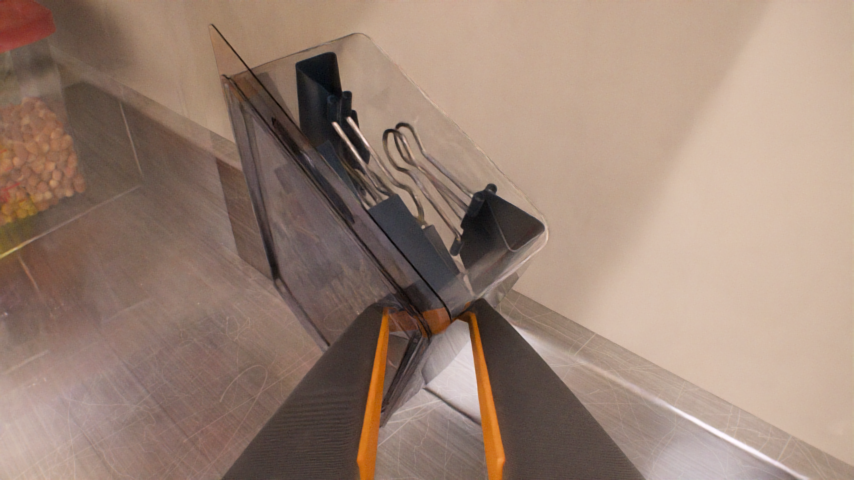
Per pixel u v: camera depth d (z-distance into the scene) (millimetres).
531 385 102
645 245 218
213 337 381
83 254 452
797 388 198
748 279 194
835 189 157
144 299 410
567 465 79
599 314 253
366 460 85
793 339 191
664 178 199
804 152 160
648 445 242
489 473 93
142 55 453
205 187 437
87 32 525
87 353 363
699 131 181
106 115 534
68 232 477
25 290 412
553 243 251
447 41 235
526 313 269
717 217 191
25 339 369
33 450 296
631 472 76
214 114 411
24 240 466
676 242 208
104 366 354
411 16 241
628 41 183
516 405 96
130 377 348
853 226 158
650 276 224
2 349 359
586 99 205
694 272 209
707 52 166
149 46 435
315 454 83
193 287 422
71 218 496
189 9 363
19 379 339
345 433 88
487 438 97
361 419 93
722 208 189
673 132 188
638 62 184
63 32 584
